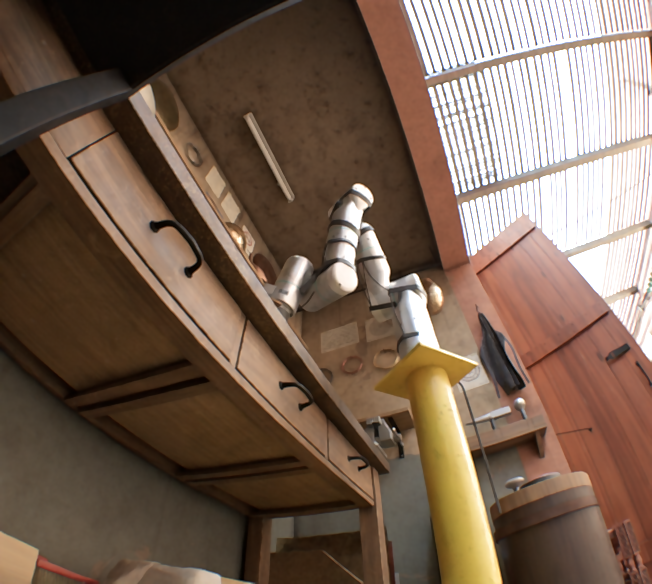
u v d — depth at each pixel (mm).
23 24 275
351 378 2107
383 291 1235
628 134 3309
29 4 281
